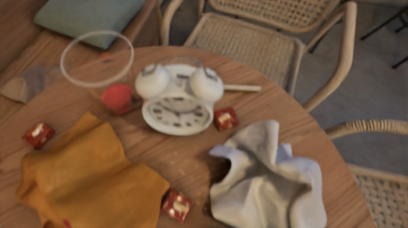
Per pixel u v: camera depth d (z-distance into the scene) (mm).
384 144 1104
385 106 1222
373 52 1442
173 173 300
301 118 349
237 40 885
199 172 302
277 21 853
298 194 234
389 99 1247
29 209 276
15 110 703
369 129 447
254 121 345
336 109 1208
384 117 1185
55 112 350
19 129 333
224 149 277
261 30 901
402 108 1216
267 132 260
